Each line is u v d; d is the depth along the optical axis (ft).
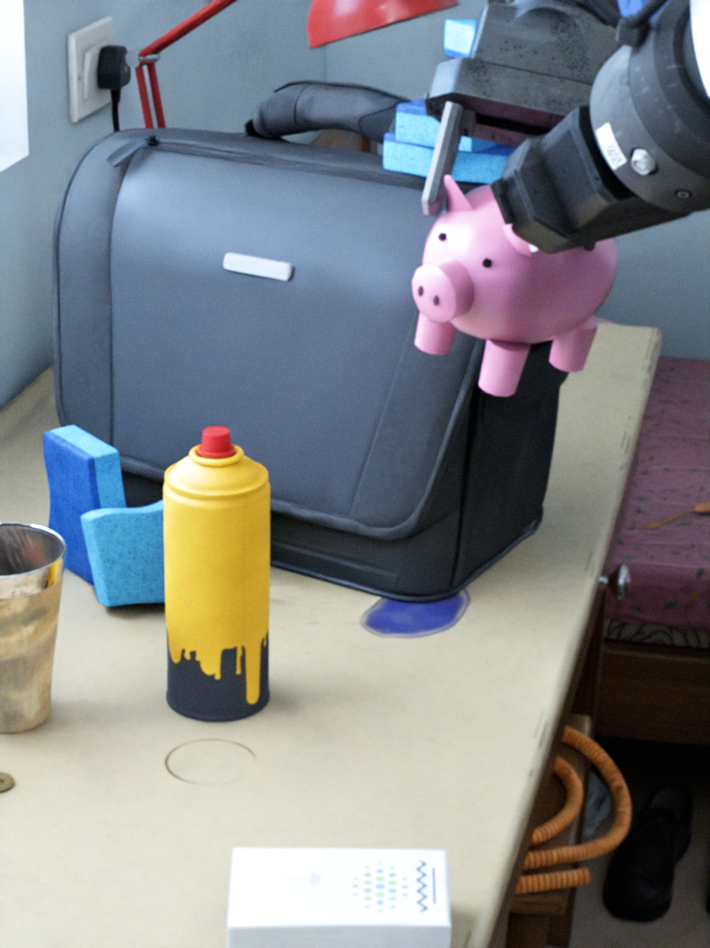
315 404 4.574
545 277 3.511
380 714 4.039
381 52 9.386
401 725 3.991
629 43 2.843
